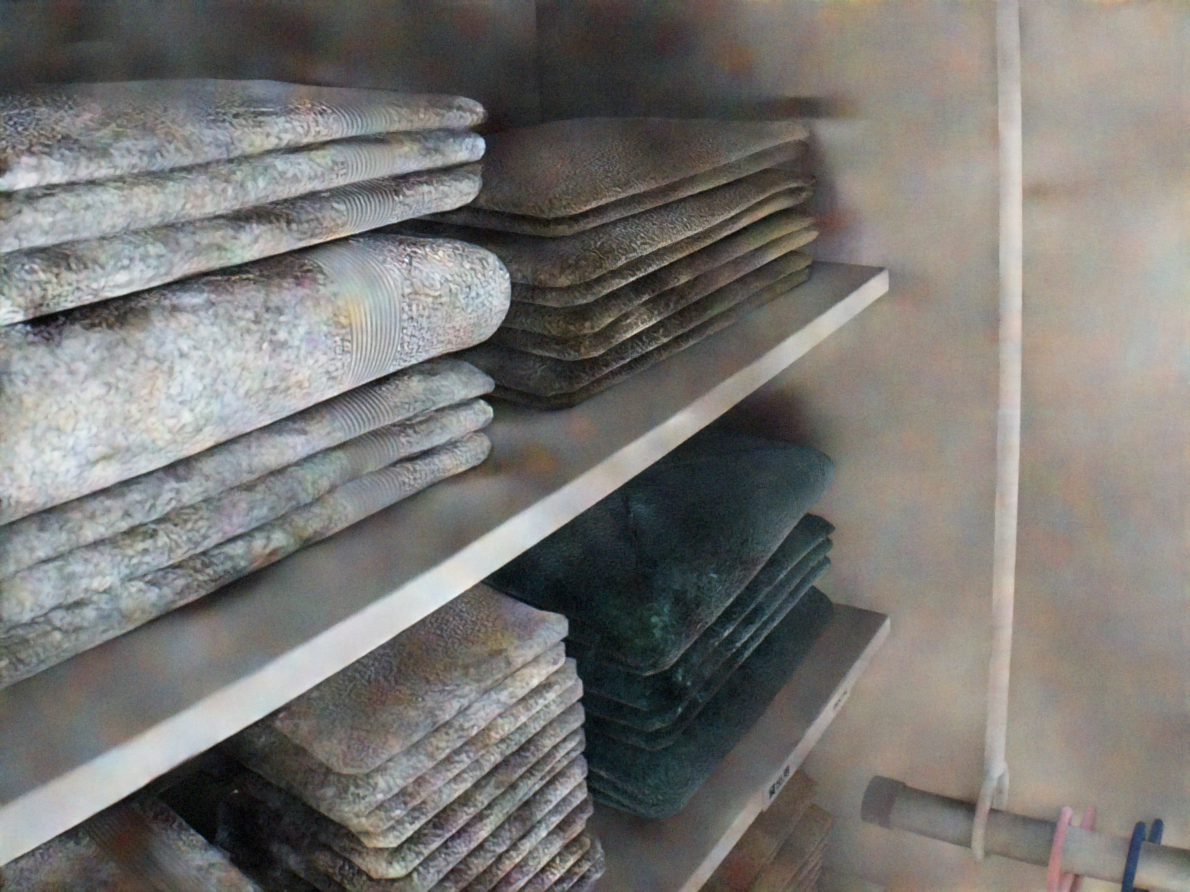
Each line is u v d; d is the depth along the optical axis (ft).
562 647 1.635
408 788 1.285
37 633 0.857
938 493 2.628
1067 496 2.454
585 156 1.989
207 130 1.117
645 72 3.052
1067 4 2.448
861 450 2.738
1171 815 2.286
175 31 2.118
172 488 1.036
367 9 2.634
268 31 2.348
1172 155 2.330
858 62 2.720
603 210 1.813
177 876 1.061
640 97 3.063
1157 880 1.447
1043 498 2.486
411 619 1.153
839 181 2.755
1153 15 2.347
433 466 1.394
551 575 1.949
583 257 1.734
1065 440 2.458
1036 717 2.485
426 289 1.355
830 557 2.791
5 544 0.853
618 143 2.131
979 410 2.571
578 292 1.698
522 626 1.617
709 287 2.055
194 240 1.078
